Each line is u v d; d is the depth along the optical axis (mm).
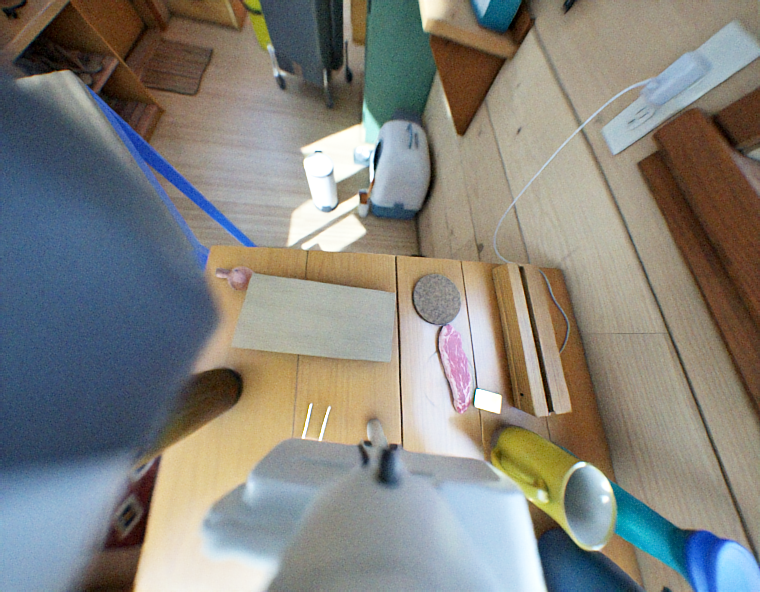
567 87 347
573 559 192
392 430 230
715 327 196
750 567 129
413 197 1007
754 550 170
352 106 1430
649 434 240
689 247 208
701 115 191
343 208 1164
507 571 74
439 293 285
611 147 282
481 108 602
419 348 264
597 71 301
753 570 129
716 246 182
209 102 1192
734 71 184
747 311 173
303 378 228
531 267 297
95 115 249
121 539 620
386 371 248
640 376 251
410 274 292
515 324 271
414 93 1053
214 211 557
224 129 1158
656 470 232
